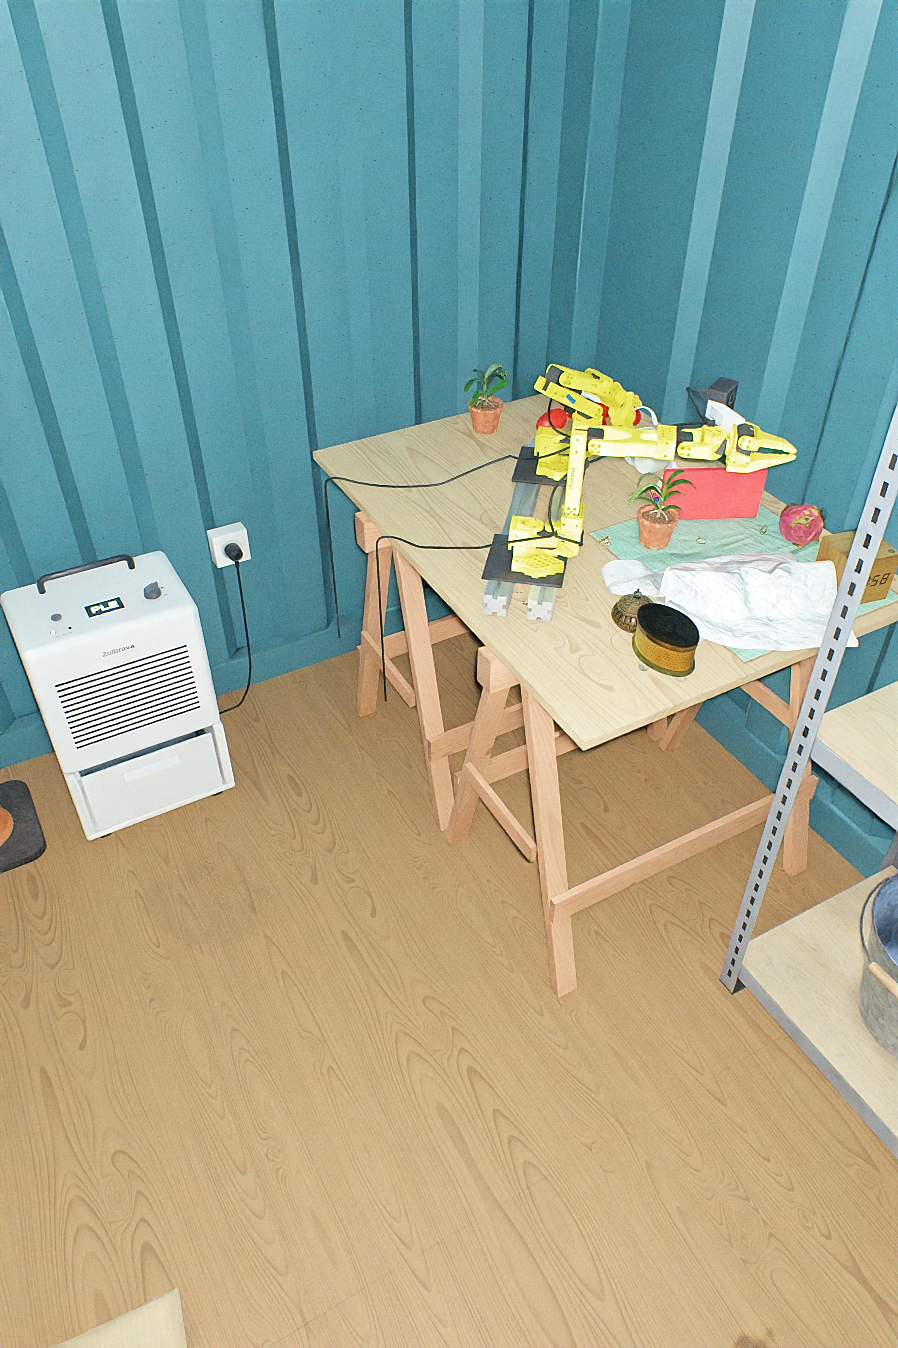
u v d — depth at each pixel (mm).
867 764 1471
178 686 2090
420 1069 1849
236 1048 1881
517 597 1717
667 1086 1827
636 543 1843
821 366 1904
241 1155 1734
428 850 2238
